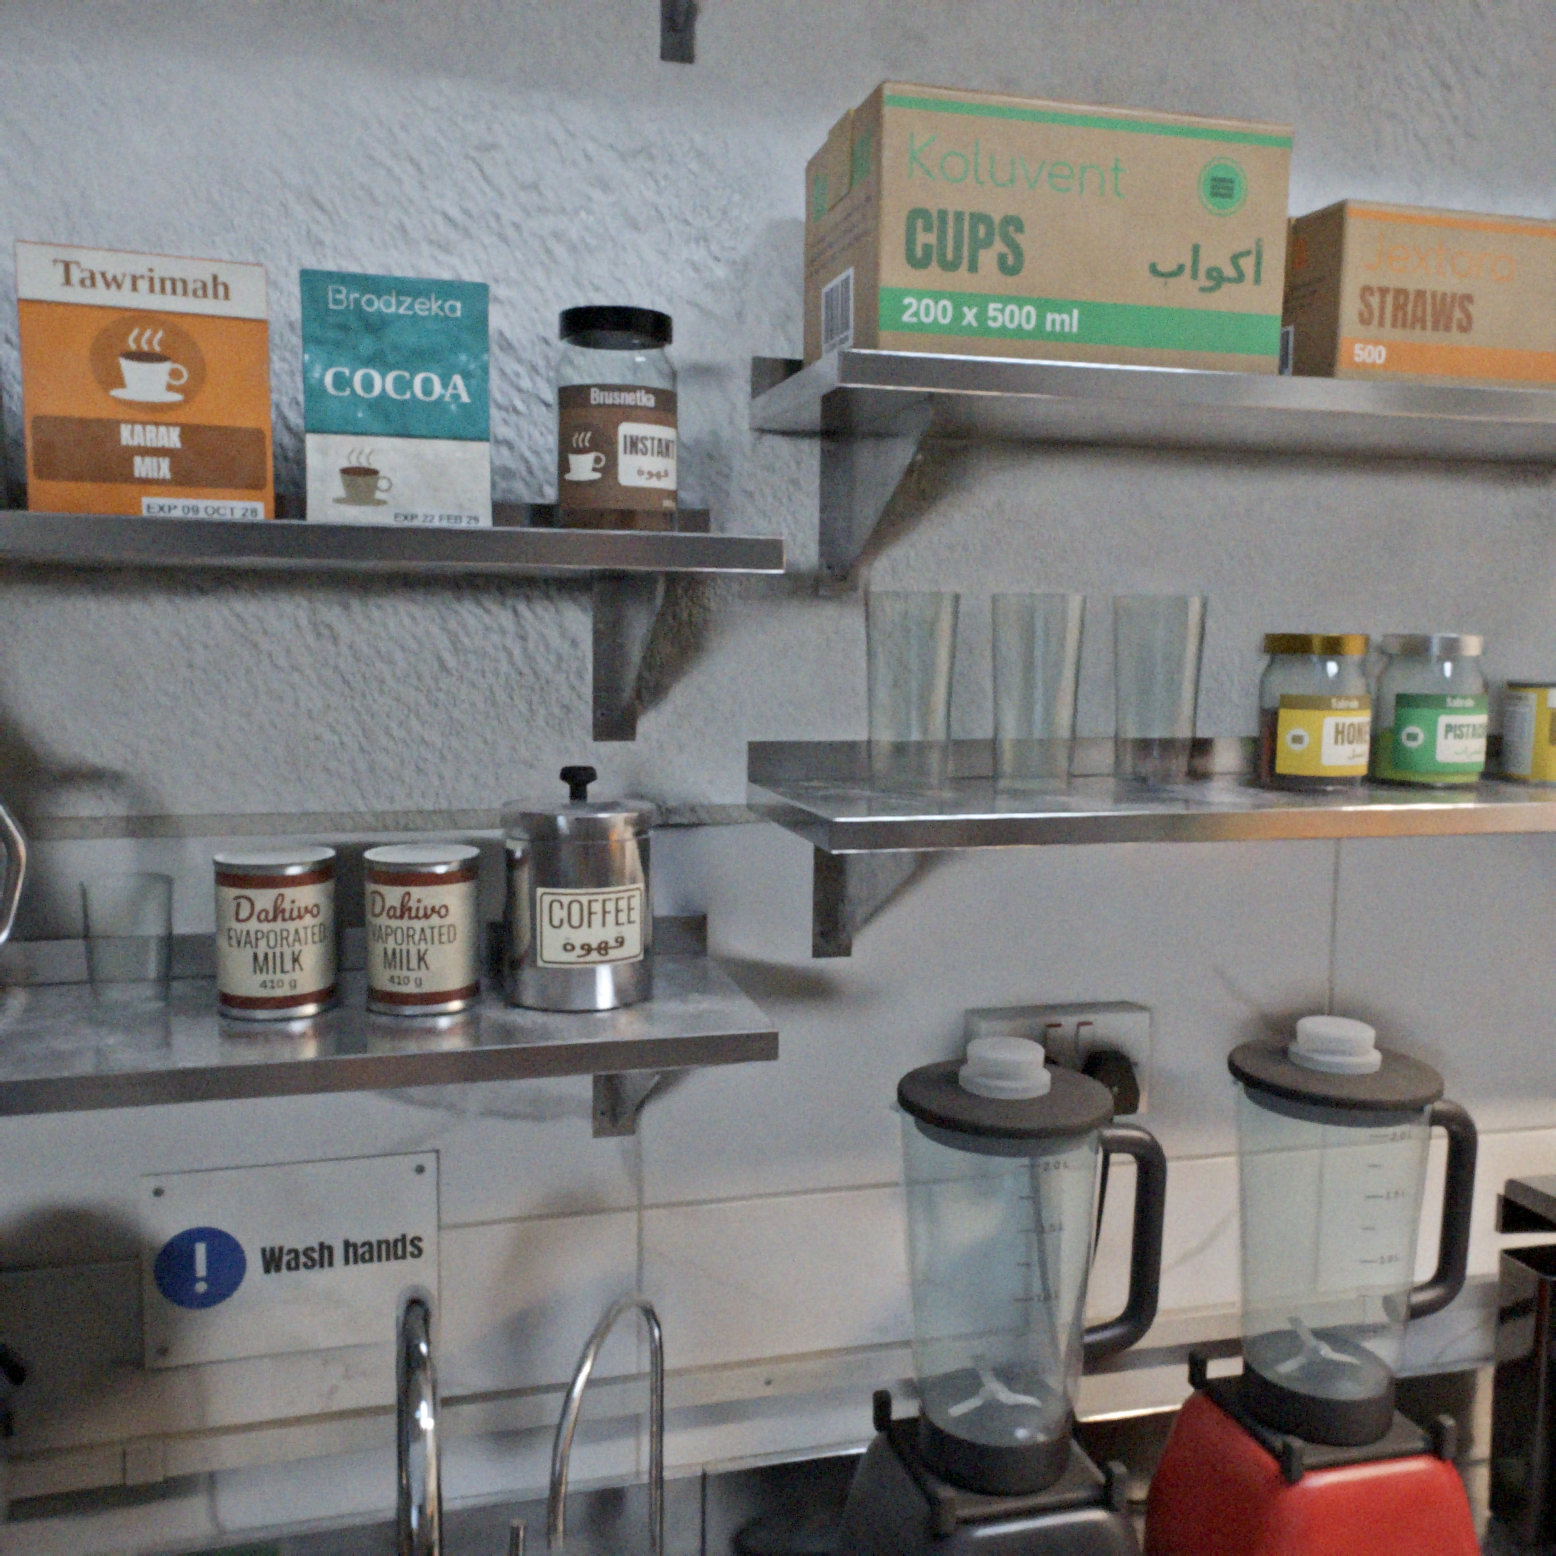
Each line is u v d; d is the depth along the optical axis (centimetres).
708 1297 115.0
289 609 101.1
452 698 104.6
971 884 116.8
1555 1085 134.2
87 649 98.1
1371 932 127.2
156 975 100.8
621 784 108.5
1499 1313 135.5
